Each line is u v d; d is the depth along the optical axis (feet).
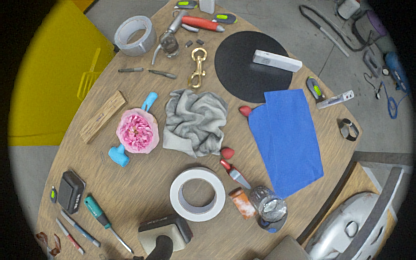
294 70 1.313
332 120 1.348
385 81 4.372
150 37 1.258
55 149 4.282
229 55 1.356
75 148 1.339
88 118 1.349
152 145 1.275
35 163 4.261
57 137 2.388
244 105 1.351
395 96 4.354
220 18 1.344
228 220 1.321
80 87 2.877
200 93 1.354
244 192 1.329
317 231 1.297
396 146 4.283
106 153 1.338
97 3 4.473
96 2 4.476
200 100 1.260
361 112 4.324
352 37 4.424
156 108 1.351
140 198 1.326
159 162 1.336
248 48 1.359
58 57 2.024
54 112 2.275
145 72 1.361
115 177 1.331
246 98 1.343
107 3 4.465
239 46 1.359
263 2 4.443
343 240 1.140
